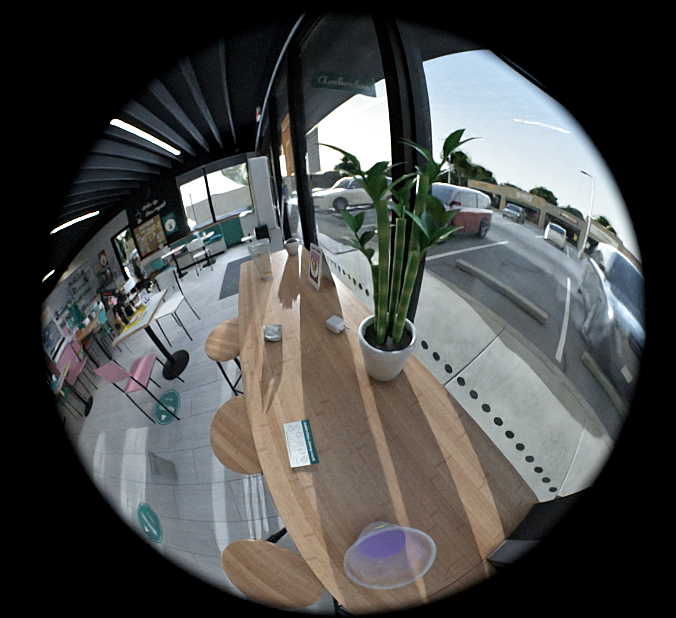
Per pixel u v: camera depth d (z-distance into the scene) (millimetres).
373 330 358
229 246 4853
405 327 362
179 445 833
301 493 203
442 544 93
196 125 1508
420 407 317
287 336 497
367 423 305
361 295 2271
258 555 152
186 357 1564
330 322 495
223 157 3217
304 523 157
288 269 835
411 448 256
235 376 1428
